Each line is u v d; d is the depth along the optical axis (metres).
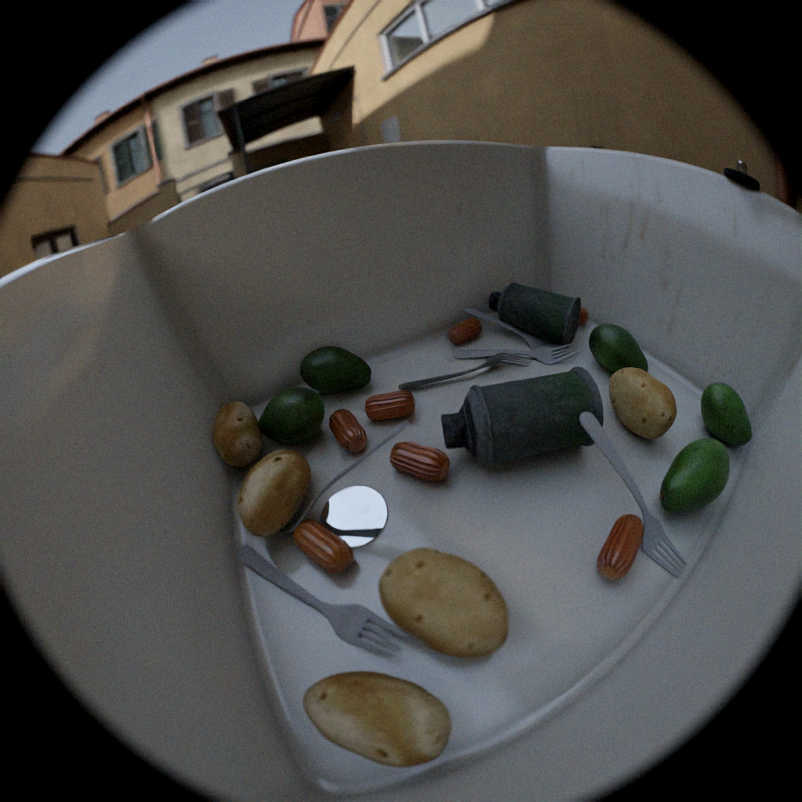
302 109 3.225
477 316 0.419
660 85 0.367
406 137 2.248
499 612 0.130
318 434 0.319
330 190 0.283
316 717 0.088
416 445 0.255
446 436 0.235
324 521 0.234
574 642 0.128
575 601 0.151
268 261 0.296
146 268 0.222
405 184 0.312
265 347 0.344
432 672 0.135
